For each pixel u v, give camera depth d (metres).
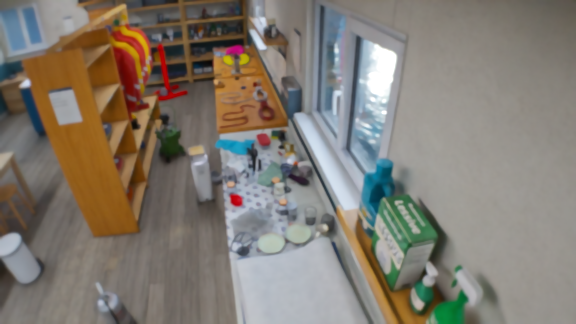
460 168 0.808
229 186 2.092
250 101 3.458
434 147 0.915
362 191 1.145
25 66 1.975
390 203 0.947
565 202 0.496
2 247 2.230
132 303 2.398
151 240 2.986
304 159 2.479
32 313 2.192
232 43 6.662
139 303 2.404
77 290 2.444
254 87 3.797
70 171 2.534
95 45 2.675
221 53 5.018
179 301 2.447
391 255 0.926
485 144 0.705
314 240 1.673
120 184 2.723
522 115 0.583
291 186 2.240
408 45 0.969
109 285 2.524
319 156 1.933
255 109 3.289
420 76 0.934
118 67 3.069
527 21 0.524
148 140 4.370
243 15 6.239
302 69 2.338
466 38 0.710
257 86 3.726
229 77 4.142
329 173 1.792
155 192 3.590
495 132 0.668
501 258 0.676
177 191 3.611
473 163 0.755
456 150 0.816
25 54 5.613
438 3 0.785
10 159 2.877
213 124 4.953
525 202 0.598
